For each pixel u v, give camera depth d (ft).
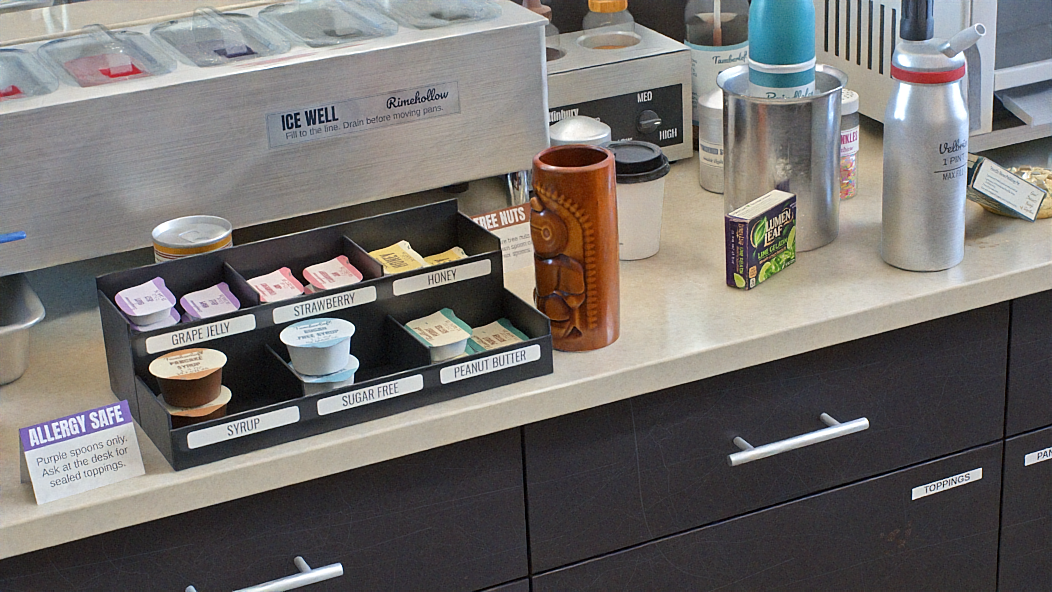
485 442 5.781
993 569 6.868
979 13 6.900
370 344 5.836
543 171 5.745
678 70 7.281
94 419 5.288
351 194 6.416
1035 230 6.660
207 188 6.194
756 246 6.272
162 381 5.407
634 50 7.277
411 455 5.685
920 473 6.570
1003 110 7.199
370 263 5.852
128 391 5.634
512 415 5.691
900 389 6.410
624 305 6.241
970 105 6.391
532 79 6.565
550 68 7.116
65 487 5.246
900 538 6.628
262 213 6.303
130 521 5.274
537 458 5.880
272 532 5.570
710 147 7.078
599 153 5.881
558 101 7.106
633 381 5.837
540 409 5.726
